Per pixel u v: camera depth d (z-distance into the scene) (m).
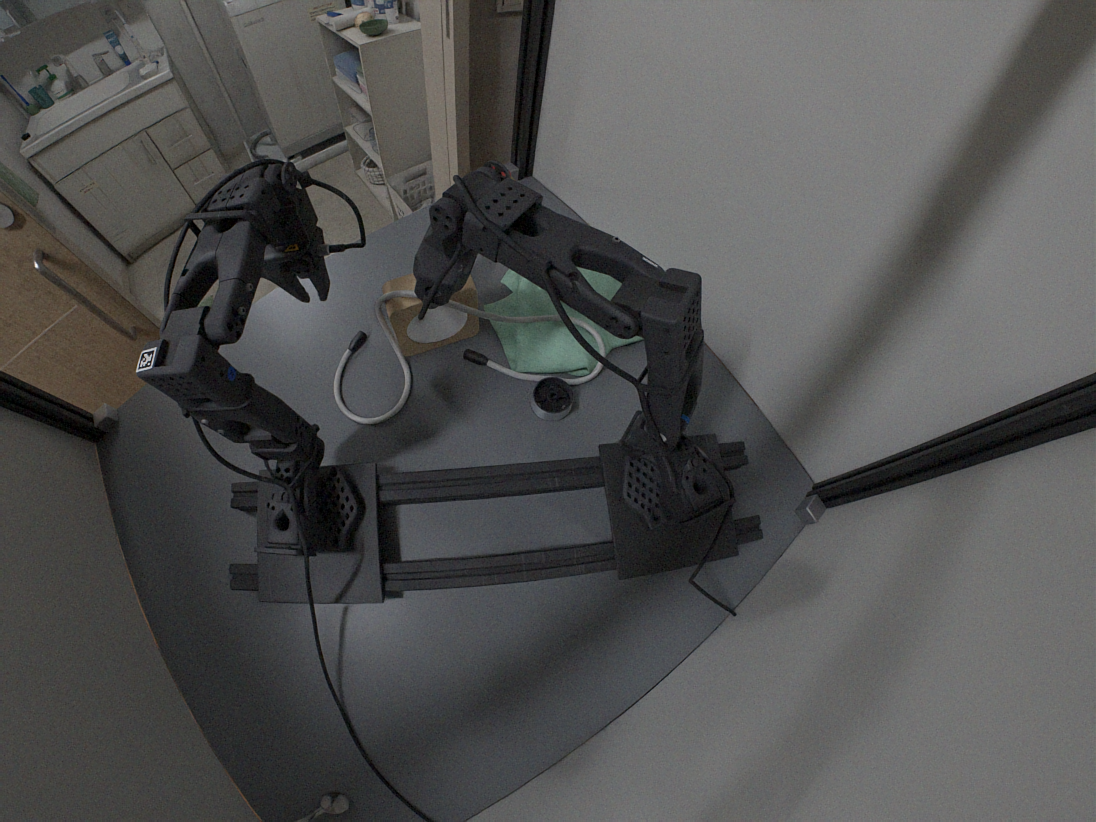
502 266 0.557
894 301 0.286
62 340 0.440
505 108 0.807
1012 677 0.109
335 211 1.677
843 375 0.383
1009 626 0.129
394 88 1.095
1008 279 0.185
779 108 0.265
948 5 0.120
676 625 0.427
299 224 0.270
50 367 0.447
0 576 0.184
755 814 0.158
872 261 0.284
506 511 0.450
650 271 0.256
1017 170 0.145
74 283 0.402
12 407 0.258
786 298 0.396
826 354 0.389
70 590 0.251
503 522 0.446
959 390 0.264
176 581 0.362
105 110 0.878
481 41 0.605
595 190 0.542
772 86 0.255
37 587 0.215
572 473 0.447
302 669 0.359
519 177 0.619
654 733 0.313
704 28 0.258
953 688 0.133
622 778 0.273
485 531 0.440
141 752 0.221
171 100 1.051
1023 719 0.091
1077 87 0.095
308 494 0.339
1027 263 0.168
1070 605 0.106
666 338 0.234
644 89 0.360
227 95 1.446
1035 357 0.190
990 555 0.176
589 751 0.349
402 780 0.332
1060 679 0.089
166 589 0.356
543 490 0.441
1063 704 0.081
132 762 0.206
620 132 0.432
